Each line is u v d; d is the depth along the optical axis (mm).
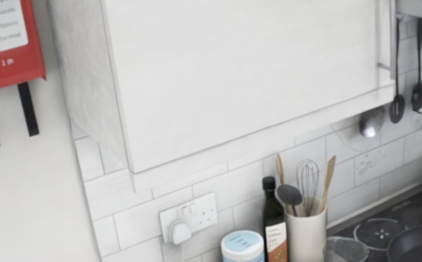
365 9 1137
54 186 1301
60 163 1291
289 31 1066
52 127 1255
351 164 1719
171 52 966
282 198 1481
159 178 1039
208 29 985
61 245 1357
